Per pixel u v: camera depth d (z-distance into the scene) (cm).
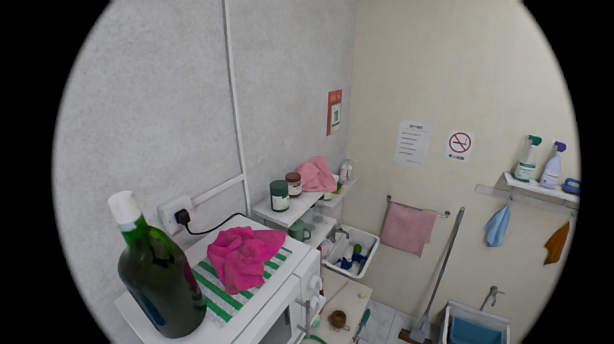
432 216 154.6
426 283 185.7
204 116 67.3
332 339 112.4
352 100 162.1
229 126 76.4
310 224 128.9
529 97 109.0
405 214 165.0
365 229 197.7
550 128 107.8
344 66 142.6
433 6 117.1
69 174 39.9
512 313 153.9
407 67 136.6
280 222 86.9
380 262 202.5
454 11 113.0
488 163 132.1
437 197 156.2
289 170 114.4
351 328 117.7
